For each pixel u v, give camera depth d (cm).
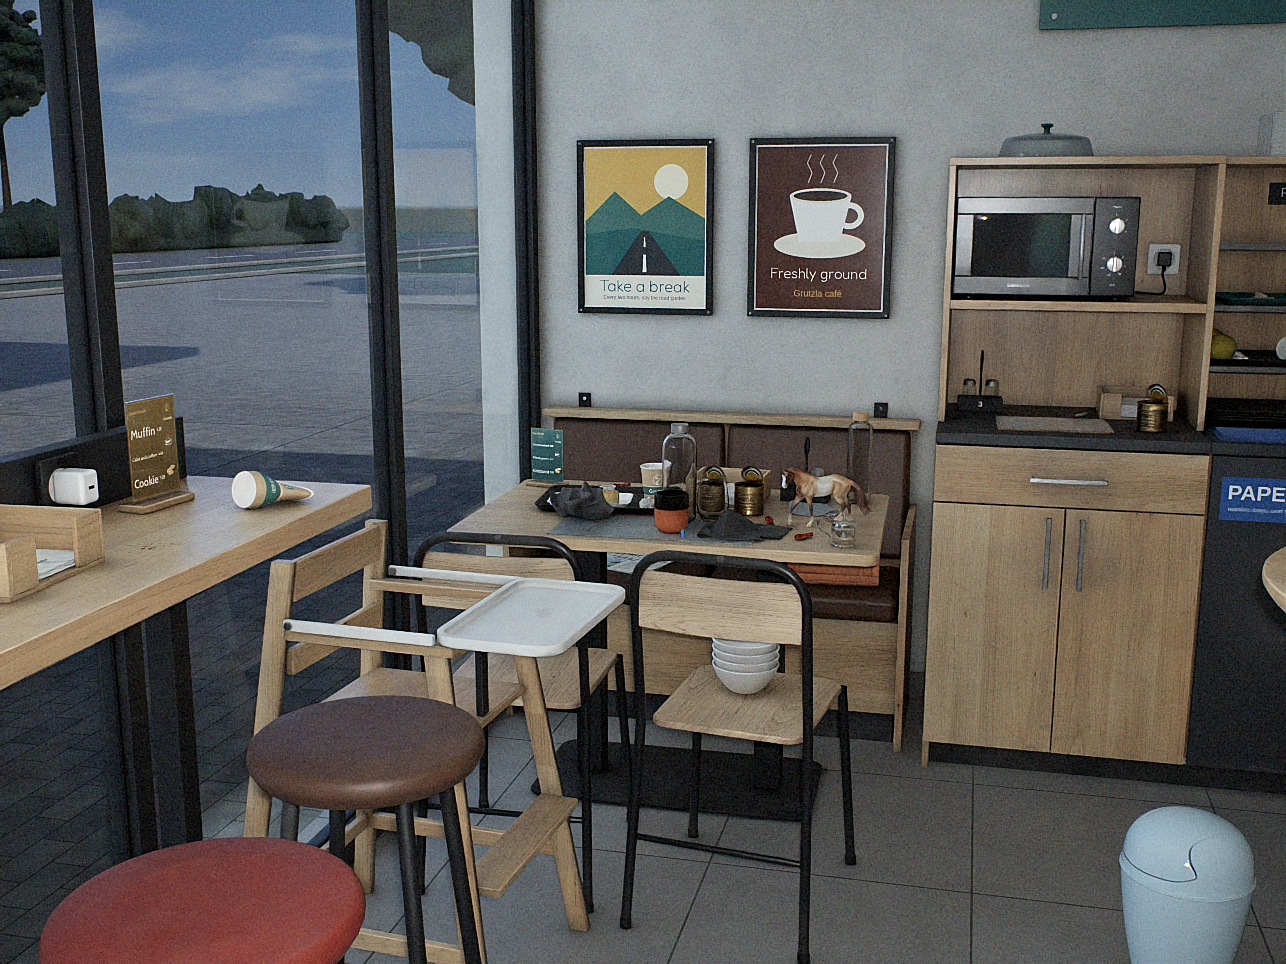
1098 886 302.7
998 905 294.4
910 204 393.0
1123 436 339.6
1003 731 357.9
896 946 278.0
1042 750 356.4
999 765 367.0
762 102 397.4
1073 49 374.5
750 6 392.9
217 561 175.4
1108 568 343.1
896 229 395.4
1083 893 299.6
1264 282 372.4
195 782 229.2
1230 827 252.6
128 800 228.6
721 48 397.2
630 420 421.9
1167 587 340.5
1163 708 346.7
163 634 220.4
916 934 282.6
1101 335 385.4
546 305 425.6
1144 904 251.8
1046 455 341.3
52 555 168.8
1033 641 351.3
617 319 420.9
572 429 425.8
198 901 146.7
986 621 353.2
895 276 398.1
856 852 318.7
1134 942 257.2
